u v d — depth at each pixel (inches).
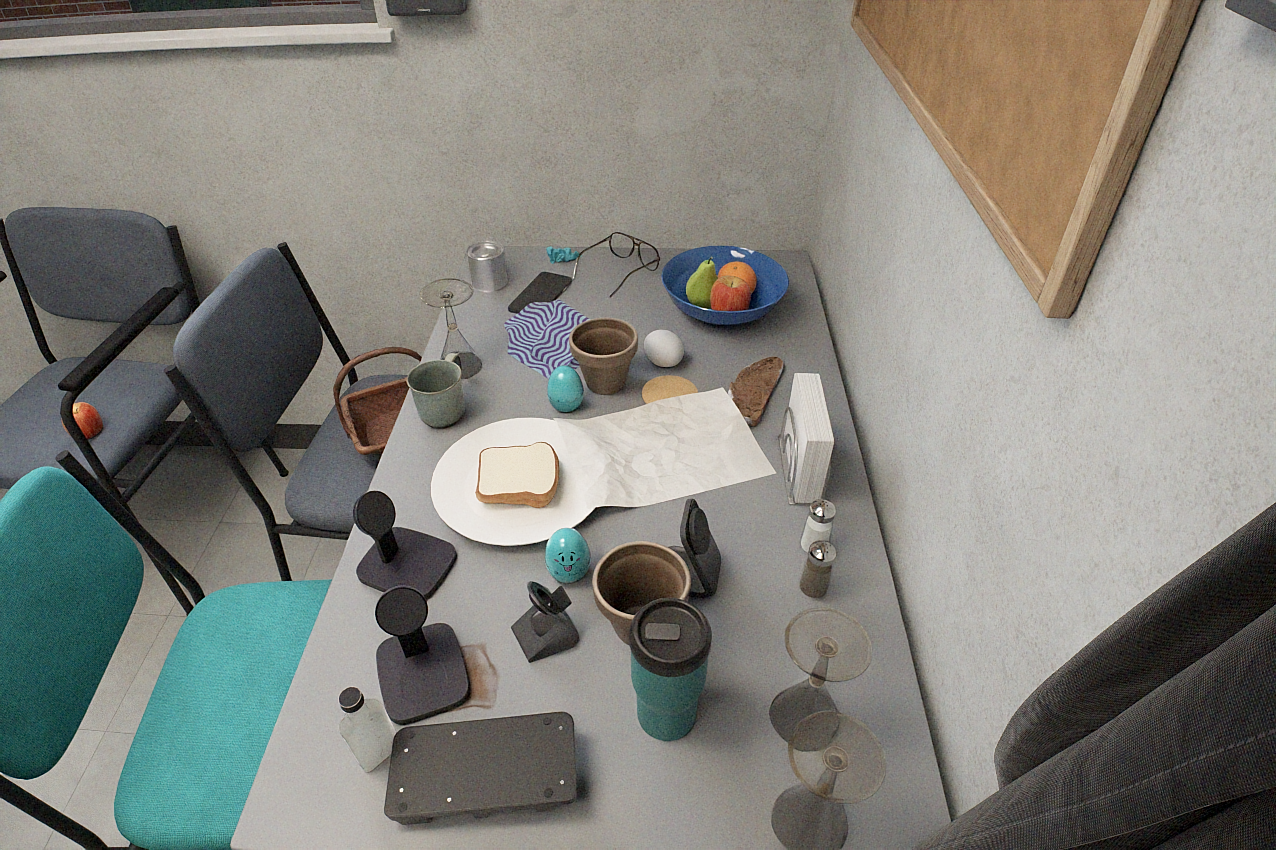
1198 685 9.67
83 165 65.73
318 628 37.14
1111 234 21.59
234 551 77.43
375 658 35.91
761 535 41.49
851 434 47.51
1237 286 16.50
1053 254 23.80
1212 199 17.31
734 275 56.15
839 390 50.74
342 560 40.31
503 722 31.91
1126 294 20.84
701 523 37.16
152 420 67.09
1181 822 10.97
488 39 57.83
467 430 47.98
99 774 59.75
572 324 55.61
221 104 61.80
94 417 63.46
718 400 49.64
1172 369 18.80
